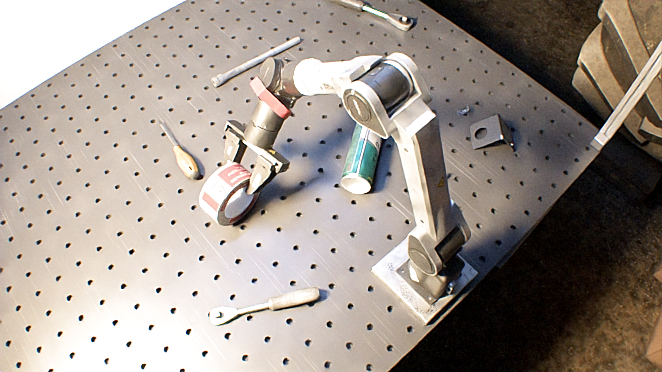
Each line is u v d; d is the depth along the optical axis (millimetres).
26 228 939
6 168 1017
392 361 813
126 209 964
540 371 1528
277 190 987
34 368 793
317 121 1078
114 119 1086
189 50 1199
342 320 851
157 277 890
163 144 1047
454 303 865
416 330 841
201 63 1174
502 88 1134
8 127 1079
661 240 1771
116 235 934
